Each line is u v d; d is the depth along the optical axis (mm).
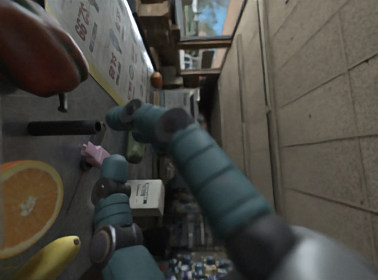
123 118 139
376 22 1172
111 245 131
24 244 137
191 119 102
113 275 118
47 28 139
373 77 1200
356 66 1319
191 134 93
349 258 50
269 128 2755
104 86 354
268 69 2642
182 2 3704
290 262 50
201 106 10529
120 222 150
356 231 1350
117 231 140
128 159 443
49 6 205
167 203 6716
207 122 10386
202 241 5000
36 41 132
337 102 1493
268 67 2641
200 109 10506
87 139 293
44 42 136
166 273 2312
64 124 182
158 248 3037
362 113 1282
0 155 157
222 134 6217
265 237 57
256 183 3347
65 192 238
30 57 133
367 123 1248
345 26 1401
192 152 86
